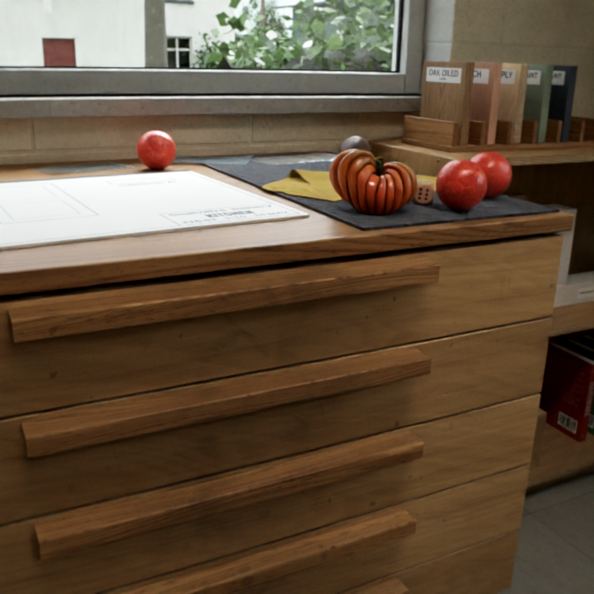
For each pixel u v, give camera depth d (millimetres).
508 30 1768
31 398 735
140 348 773
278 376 861
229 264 787
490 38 1751
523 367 1064
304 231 869
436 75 1549
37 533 764
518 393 1077
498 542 1167
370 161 937
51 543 758
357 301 886
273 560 921
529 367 1070
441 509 1077
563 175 1993
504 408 1072
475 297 975
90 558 824
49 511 783
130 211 936
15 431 738
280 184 1138
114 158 1427
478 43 1739
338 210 973
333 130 1631
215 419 844
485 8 1718
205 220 895
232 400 807
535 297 1030
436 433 1022
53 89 1443
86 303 717
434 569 1113
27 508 770
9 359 712
